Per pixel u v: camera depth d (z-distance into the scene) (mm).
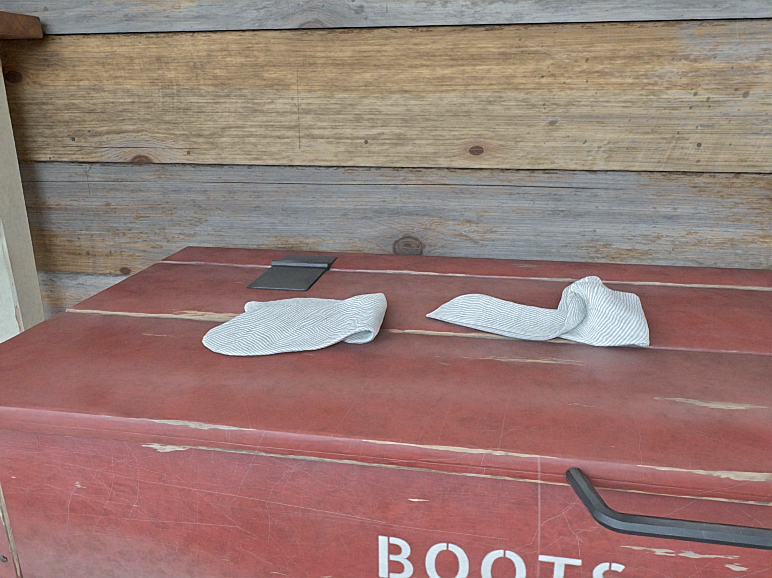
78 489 453
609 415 385
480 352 477
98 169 843
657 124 699
